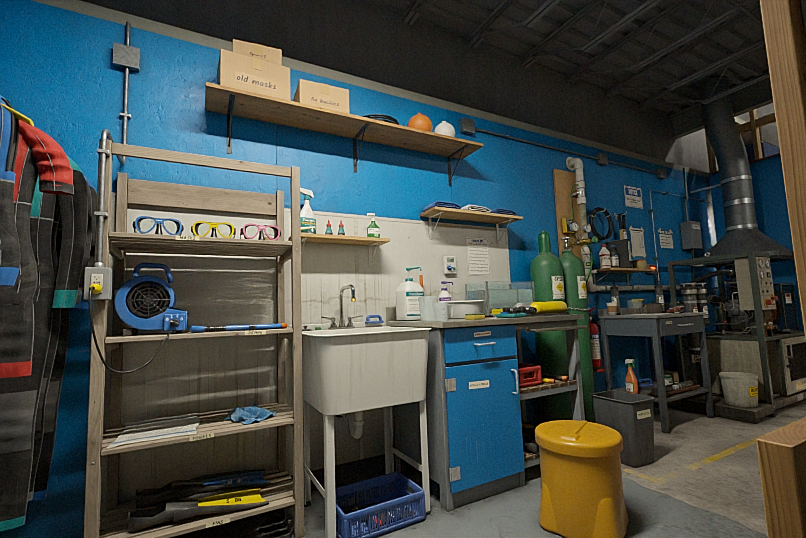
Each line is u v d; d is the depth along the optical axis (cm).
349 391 166.1
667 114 471.3
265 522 178.5
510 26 282.1
